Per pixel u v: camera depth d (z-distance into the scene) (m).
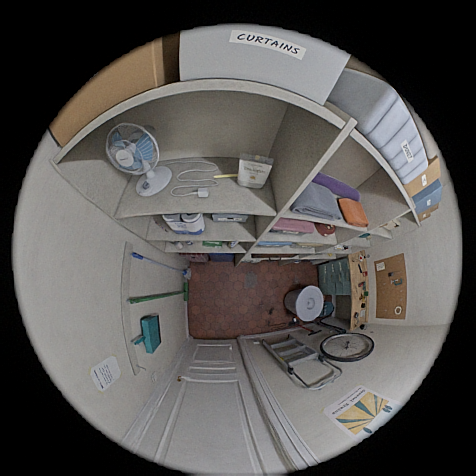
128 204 0.435
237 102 0.273
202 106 0.277
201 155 0.541
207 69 0.055
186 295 1.651
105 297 0.366
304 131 0.240
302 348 1.091
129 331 0.473
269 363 1.007
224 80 0.073
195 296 1.922
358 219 0.533
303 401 0.387
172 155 0.505
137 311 0.621
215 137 0.443
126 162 0.264
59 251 0.131
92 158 0.178
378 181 0.424
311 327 1.815
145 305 0.733
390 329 0.637
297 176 0.333
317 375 0.626
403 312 0.554
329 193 0.515
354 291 1.330
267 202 0.514
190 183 0.494
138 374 0.396
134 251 0.654
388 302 0.874
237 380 0.800
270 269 2.187
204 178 0.509
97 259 0.341
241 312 1.949
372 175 0.458
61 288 0.125
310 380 0.595
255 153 0.544
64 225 0.148
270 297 2.066
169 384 0.598
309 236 0.900
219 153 0.541
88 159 0.161
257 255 1.379
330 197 0.508
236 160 0.564
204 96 0.233
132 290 0.606
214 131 0.410
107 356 0.246
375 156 0.135
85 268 0.265
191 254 1.420
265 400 0.483
